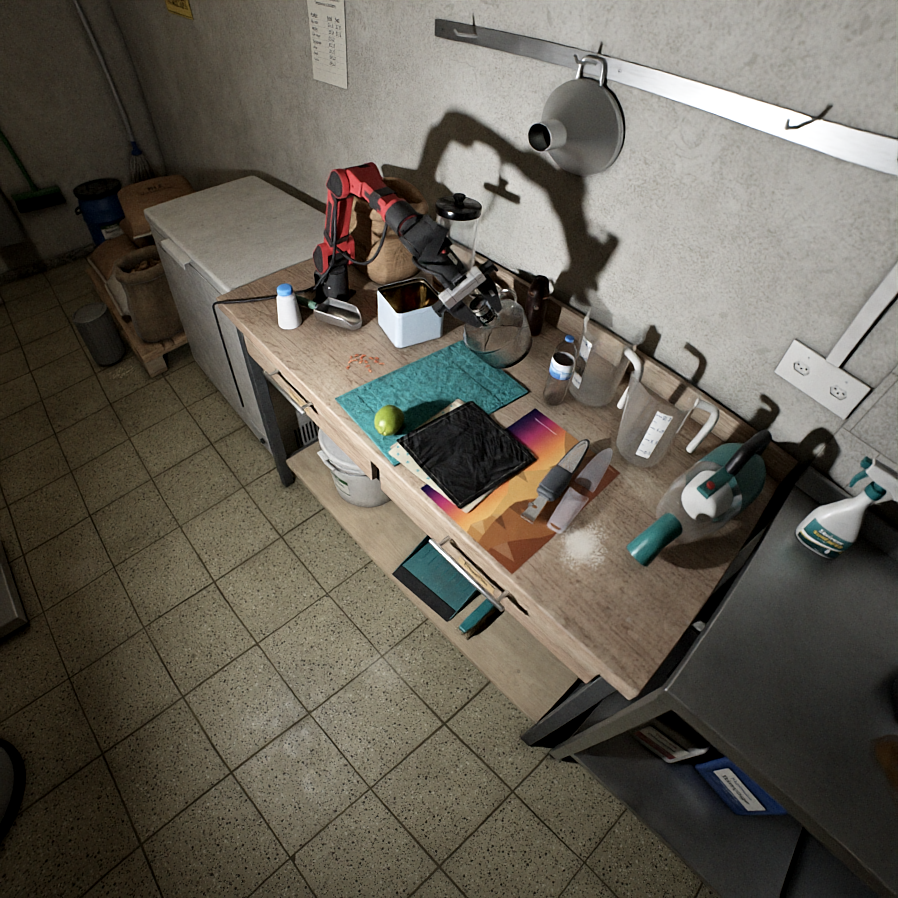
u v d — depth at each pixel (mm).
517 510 927
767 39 654
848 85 618
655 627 792
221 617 1597
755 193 785
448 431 1028
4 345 2403
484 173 1229
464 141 1213
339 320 1199
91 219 2717
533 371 1183
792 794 603
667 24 734
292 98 1635
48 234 2821
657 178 910
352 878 1142
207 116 2218
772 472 1023
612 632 784
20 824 1144
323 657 1551
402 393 1095
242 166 2213
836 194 691
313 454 1889
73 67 2443
